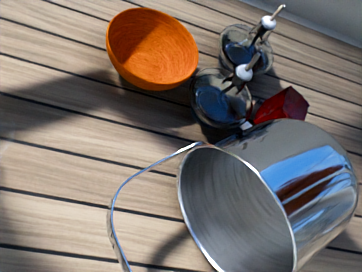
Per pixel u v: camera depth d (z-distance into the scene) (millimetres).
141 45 464
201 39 531
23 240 319
